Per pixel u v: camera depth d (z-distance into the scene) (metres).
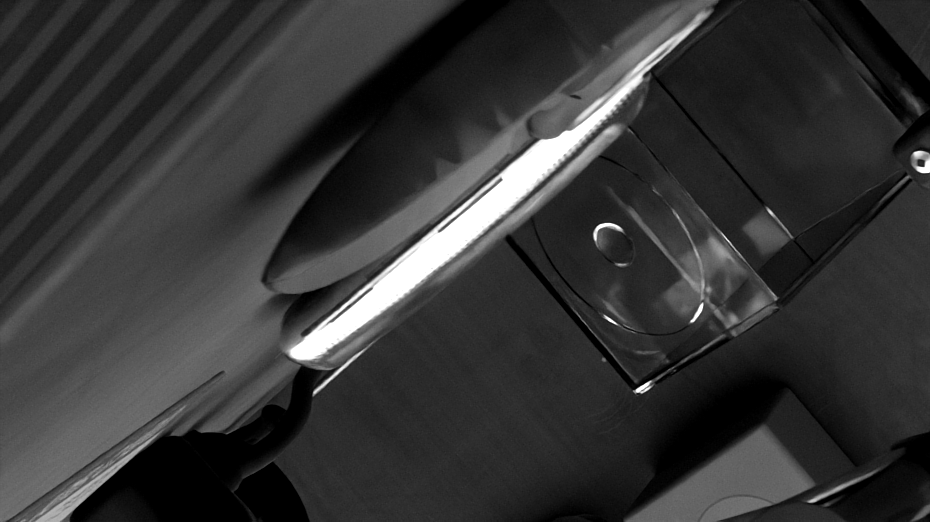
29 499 0.341
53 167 0.156
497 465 0.843
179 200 0.168
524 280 0.803
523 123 0.219
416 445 0.859
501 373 0.825
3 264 0.162
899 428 0.751
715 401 0.783
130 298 0.201
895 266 0.728
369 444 0.871
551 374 0.814
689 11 0.211
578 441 0.820
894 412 0.750
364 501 0.884
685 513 0.760
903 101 0.442
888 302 0.734
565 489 0.832
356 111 0.203
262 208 0.217
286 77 0.153
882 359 0.744
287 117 0.172
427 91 0.184
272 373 0.639
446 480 0.859
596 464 0.820
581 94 0.211
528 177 0.346
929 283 0.724
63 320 0.180
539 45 0.187
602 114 0.348
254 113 0.157
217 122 0.149
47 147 0.155
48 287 0.162
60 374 0.214
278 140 0.180
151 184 0.154
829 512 0.175
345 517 0.892
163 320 0.244
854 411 0.757
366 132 0.185
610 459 0.816
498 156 0.225
